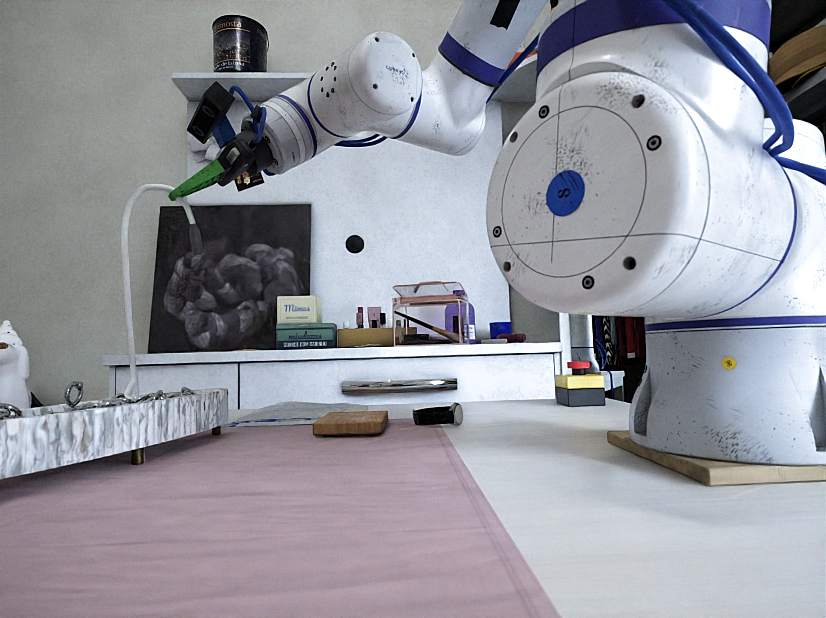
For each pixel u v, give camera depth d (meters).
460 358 1.266
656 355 0.488
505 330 1.528
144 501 0.390
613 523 0.316
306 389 1.242
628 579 0.240
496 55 0.697
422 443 0.598
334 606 0.221
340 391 1.245
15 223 1.709
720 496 0.365
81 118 1.747
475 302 1.713
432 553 0.275
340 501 0.375
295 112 0.728
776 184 0.362
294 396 1.239
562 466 0.469
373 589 0.235
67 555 0.287
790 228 0.379
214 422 0.648
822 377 0.411
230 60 1.582
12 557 0.286
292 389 1.240
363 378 1.251
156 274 1.622
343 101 0.667
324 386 1.244
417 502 0.367
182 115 1.765
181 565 0.269
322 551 0.282
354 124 0.702
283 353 1.234
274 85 1.632
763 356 0.418
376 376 1.253
